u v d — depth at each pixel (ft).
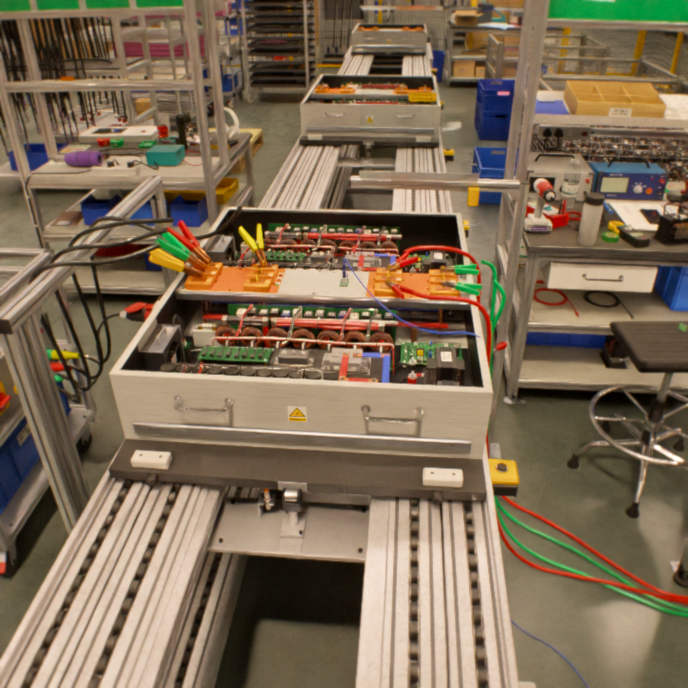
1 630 6.032
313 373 4.731
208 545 4.343
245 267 6.278
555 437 8.421
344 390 4.273
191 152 11.263
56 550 6.871
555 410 8.908
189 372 4.786
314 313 5.529
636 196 9.010
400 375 5.289
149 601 3.676
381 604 3.685
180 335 5.254
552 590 6.412
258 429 4.502
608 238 7.753
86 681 3.259
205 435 4.561
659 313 8.451
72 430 7.758
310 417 4.425
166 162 10.500
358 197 16.383
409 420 4.204
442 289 5.428
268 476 4.362
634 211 8.624
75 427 7.807
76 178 10.248
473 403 4.235
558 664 5.731
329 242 6.803
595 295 8.890
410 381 4.933
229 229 7.279
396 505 4.311
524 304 8.188
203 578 5.434
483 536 4.073
